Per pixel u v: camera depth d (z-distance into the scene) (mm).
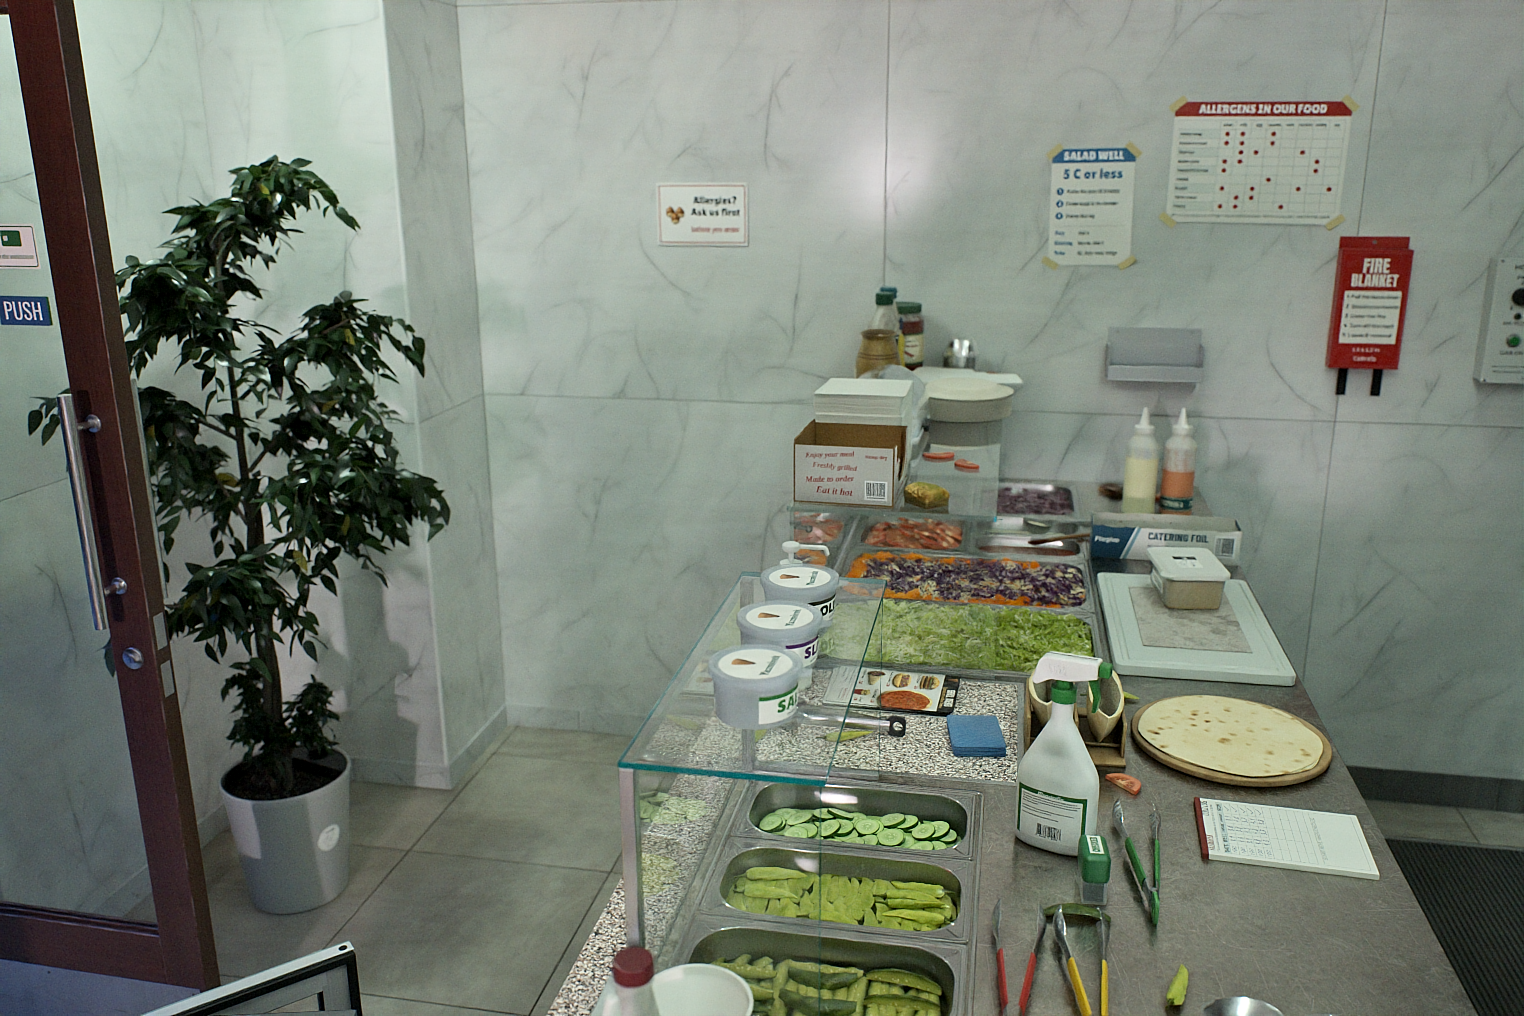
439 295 3399
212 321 2592
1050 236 3270
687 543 3717
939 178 3288
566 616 3865
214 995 1905
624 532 3748
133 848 3052
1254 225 3166
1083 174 3211
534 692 3962
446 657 3550
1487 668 3353
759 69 3303
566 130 3450
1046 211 3257
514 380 3684
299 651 3583
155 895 2414
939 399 2759
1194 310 3251
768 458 3594
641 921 1277
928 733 1951
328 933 2942
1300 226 3146
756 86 3316
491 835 3360
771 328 3488
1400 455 3248
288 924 2978
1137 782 1781
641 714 3905
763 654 1332
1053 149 3209
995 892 1532
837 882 1606
